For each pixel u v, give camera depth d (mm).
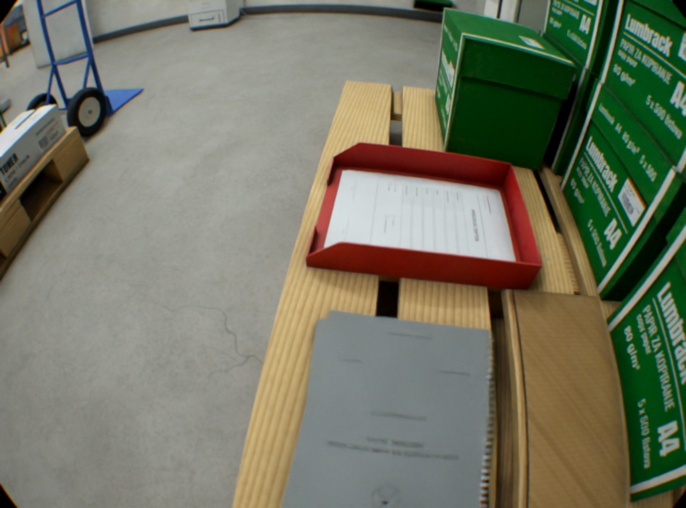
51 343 582
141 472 450
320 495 324
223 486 457
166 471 460
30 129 724
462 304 516
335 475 340
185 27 2202
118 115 1229
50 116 794
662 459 263
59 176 892
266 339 632
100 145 1079
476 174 681
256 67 1460
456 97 657
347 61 1499
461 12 735
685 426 243
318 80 1342
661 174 355
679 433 250
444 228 602
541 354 451
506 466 460
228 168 953
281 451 378
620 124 455
